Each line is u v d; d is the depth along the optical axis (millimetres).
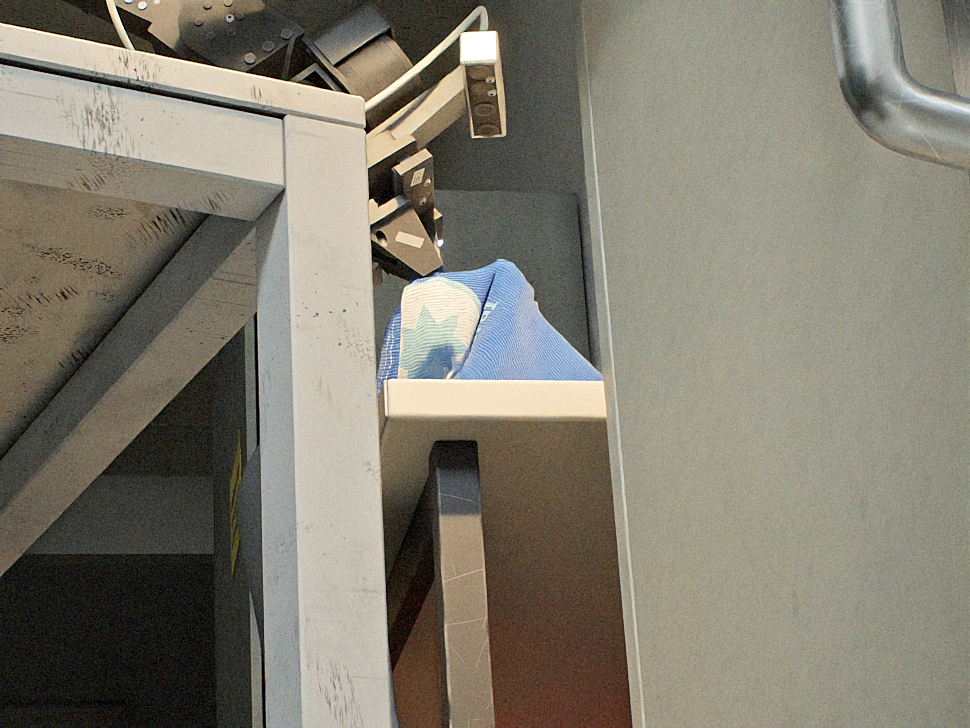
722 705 852
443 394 1281
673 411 927
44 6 4704
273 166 985
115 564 7910
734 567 838
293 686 905
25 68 952
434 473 1299
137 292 1152
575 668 1749
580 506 1418
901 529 668
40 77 948
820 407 742
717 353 863
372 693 909
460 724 1239
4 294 1146
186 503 7147
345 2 4754
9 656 8831
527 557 1502
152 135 963
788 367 776
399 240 1494
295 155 990
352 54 1563
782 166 785
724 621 850
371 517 939
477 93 1559
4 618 8395
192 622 8560
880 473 686
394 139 1513
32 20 4750
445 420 1278
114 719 9471
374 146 1509
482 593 1270
